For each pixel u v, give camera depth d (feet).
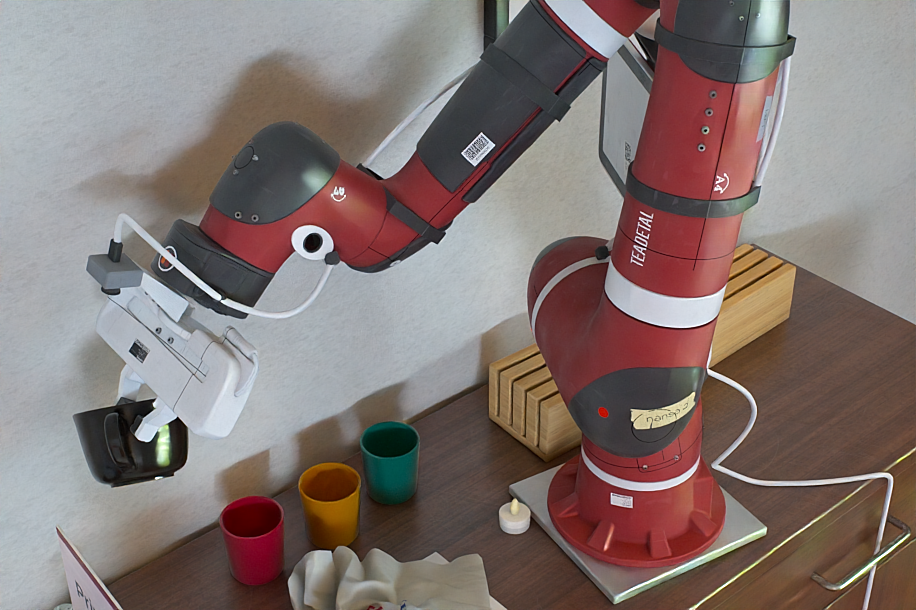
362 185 4.436
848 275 8.288
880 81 7.616
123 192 4.720
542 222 6.231
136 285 4.145
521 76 4.304
